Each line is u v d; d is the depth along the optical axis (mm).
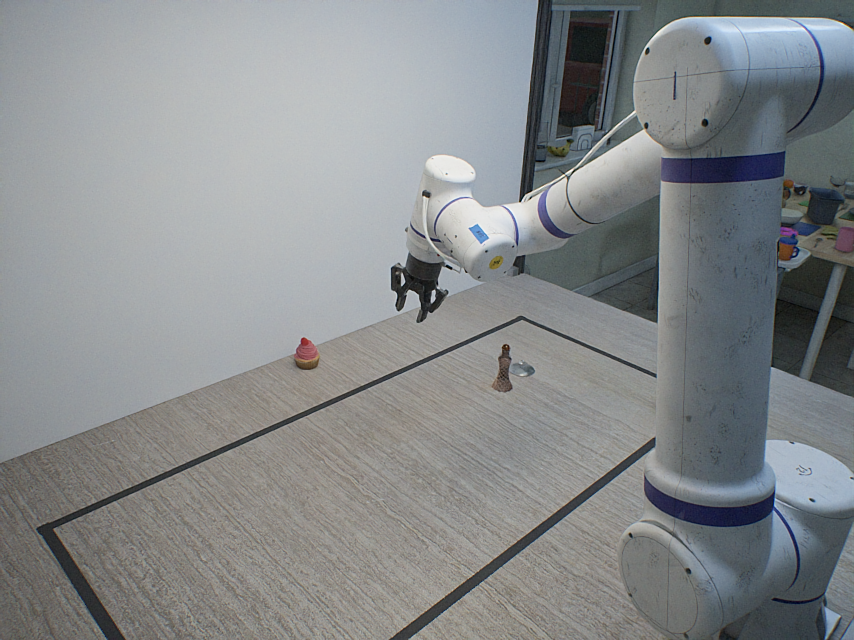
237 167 1518
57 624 1046
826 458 999
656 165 995
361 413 1580
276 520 1261
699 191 751
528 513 1300
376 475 1384
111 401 1501
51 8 1174
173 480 1350
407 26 1708
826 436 1562
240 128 1491
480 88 1962
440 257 1376
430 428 1536
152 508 1278
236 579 1135
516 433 1530
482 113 2004
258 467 1394
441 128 1910
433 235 1332
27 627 1040
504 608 1101
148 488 1327
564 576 1165
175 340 1559
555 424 1567
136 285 1449
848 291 4226
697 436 825
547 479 1391
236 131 1487
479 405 1626
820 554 929
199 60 1379
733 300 768
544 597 1123
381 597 1112
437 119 1887
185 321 1560
